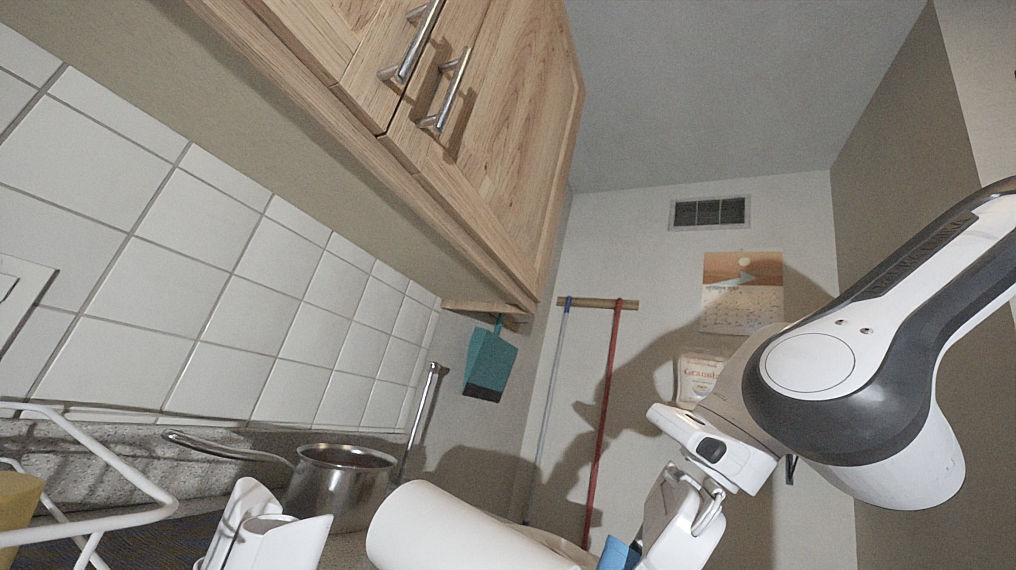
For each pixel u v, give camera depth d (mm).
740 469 295
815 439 201
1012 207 201
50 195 338
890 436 179
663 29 1039
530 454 1475
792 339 229
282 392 562
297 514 435
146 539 337
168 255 423
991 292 184
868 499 245
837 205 1289
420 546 315
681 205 1632
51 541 301
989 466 590
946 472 214
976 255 195
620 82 1230
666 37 1058
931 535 705
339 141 335
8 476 176
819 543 1012
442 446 974
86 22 285
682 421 301
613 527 1248
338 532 445
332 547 409
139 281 401
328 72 287
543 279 772
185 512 411
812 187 1390
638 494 1254
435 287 825
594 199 1834
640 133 1422
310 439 592
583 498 1325
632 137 1450
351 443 670
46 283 338
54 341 348
